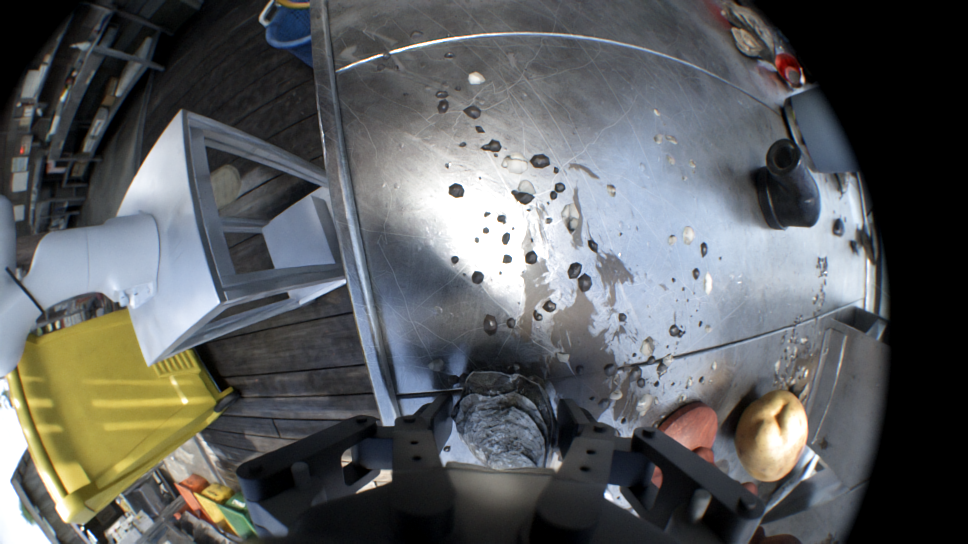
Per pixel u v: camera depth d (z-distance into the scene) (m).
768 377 0.089
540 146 0.100
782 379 0.081
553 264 0.116
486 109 0.098
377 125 0.110
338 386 1.261
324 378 1.264
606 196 0.099
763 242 0.069
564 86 0.084
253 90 0.875
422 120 0.106
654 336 0.113
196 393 1.143
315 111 0.888
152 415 0.859
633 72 0.067
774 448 0.055
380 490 0.057
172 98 0.921
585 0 0.051
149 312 0.359
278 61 0.804
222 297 0.314
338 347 1.198
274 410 1.413
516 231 0.115
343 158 0.112
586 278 0.112
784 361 0.079
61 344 0.476
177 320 0.340
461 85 0.096
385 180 0.119
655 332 0.112
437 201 0.118
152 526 1.450
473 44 0.085
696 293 0.099
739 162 0.060
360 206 0.125
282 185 1.021
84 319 1.859
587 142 0.093
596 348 0.122
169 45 0.714
